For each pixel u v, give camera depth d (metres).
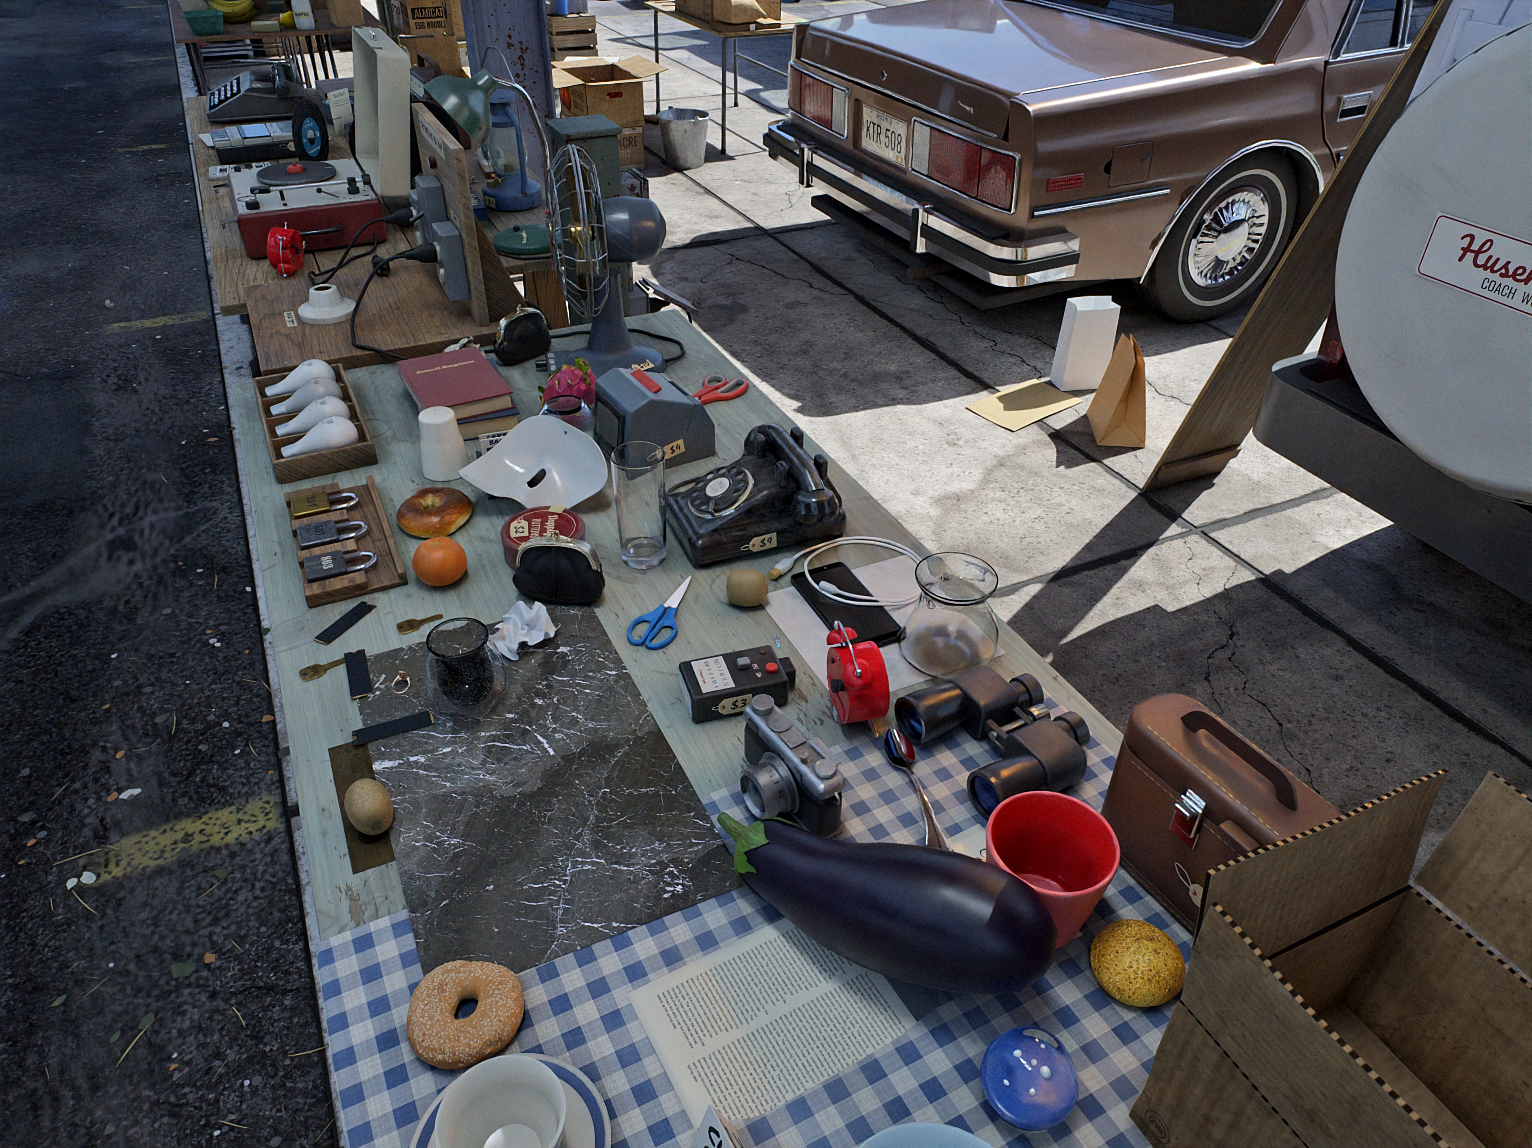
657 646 1.182
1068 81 3.247
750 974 0.857
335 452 1.470
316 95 3.369
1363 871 0.713
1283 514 2.838
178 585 2.523
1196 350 3.695
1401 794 0.688
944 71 3.410
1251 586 2.573
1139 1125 0.759
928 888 0.784
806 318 3.882
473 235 1.755
